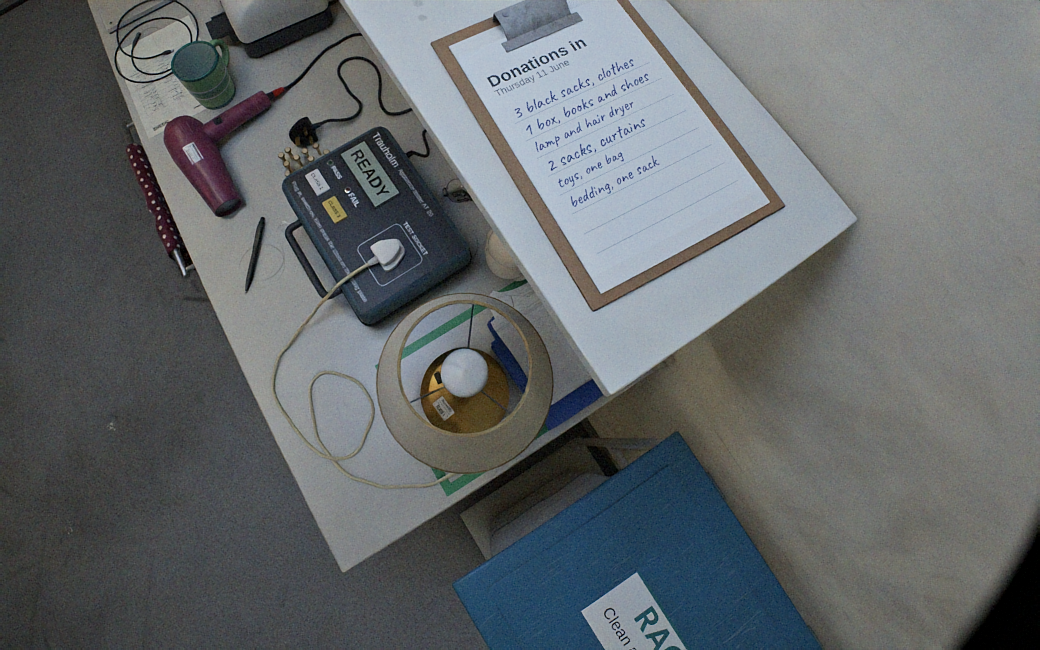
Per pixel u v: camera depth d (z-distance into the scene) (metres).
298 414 0.888
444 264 0.878
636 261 0.383
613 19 0.453
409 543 1.620
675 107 0.424
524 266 0.388
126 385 1.771
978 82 0.274
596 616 0.804
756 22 0.401
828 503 0.643
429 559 1.605
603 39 0.446
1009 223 0.294
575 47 0.443
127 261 1.917
